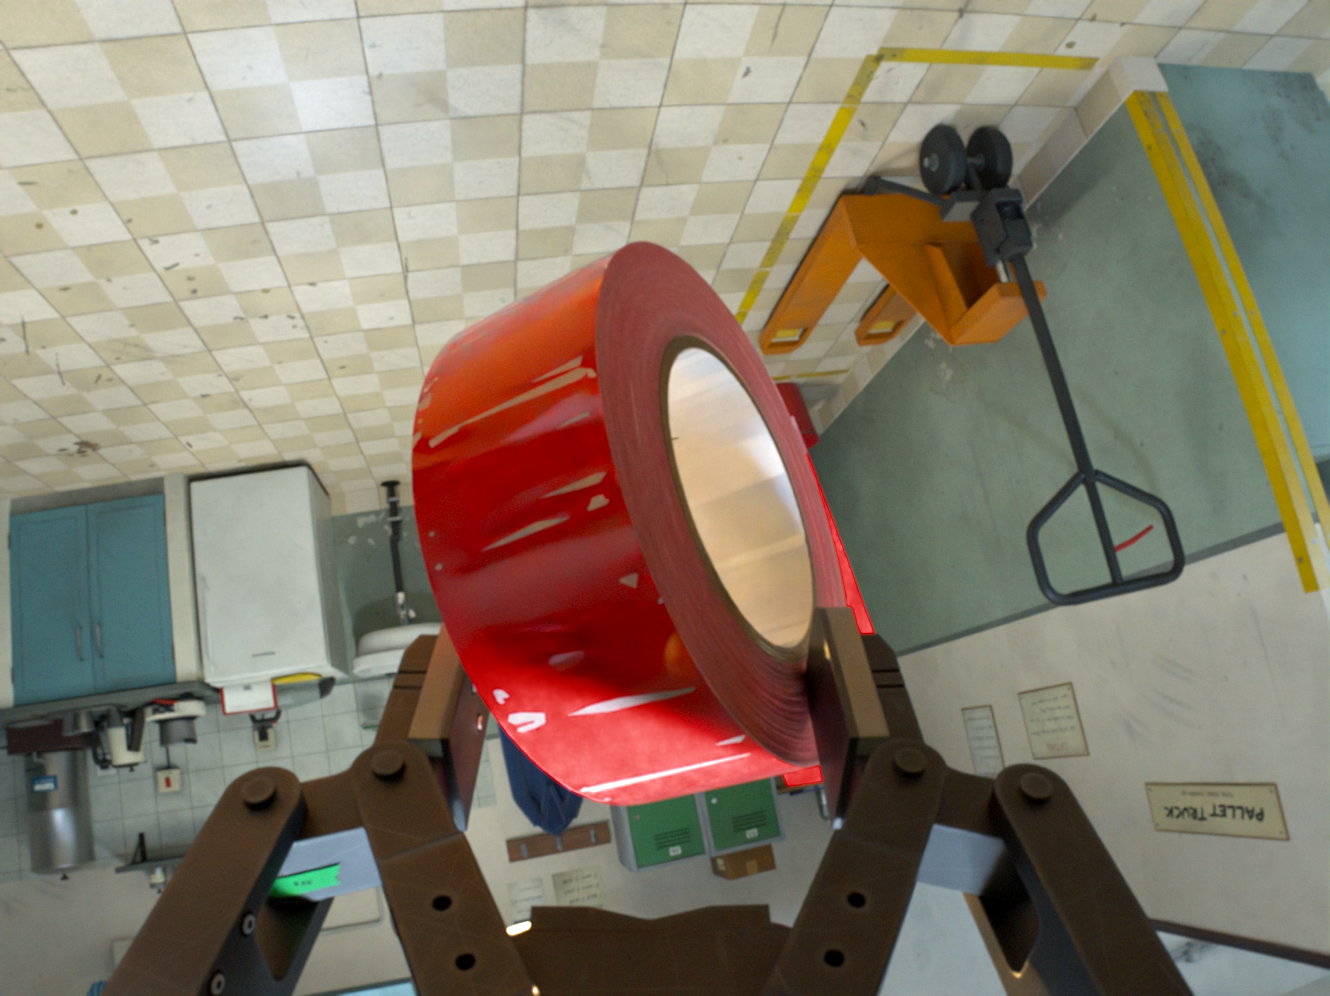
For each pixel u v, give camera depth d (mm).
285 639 3281
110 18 1361
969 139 2232
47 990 3237
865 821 124
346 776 135
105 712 3243
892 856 113
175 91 1554
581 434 138
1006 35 1859
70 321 2193
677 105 1930
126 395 2657
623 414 143
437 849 113
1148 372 2092
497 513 144
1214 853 2045
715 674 143
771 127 2068
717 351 197
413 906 105
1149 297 2045
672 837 3417
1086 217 2214
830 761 154
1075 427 1946
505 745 3732
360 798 126
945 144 2111
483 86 1748
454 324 2713
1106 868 116
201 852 115
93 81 1478
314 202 1987
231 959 106
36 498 3233
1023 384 2616
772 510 215
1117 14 1831
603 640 140
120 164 1700
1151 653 2216
